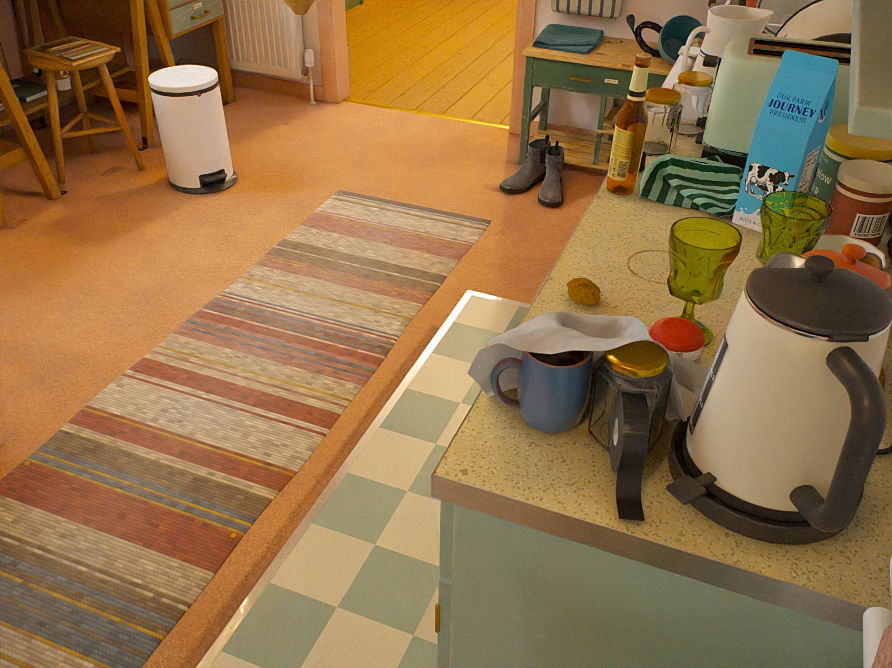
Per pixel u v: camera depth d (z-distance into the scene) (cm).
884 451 89.5
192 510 198.4
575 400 88.3
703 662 88.1
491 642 100.5
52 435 219.3
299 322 262.8
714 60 146.9
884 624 60.4
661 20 343.8
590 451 89.4
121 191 336.2
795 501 76.3
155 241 303.8
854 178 119.3
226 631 172.1
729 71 141.2
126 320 262.7
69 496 201.5
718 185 140.6
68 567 184.4
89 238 304.6
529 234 313.4
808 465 75.7
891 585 56.9
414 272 288.7
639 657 91.6
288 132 389.7
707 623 84.7
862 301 72.1
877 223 121.7
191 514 197.3
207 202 329.9
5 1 367.2
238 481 206.3
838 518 70.2
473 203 333.6
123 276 283.9
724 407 78.1
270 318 264.3
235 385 236.7
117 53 434.8
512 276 288.5
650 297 114.6
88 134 337.4
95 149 366.0
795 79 119.9
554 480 85.8
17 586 180.2
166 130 324.7
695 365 95.2
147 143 371.0
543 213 327.6
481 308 271.5
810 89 118.7
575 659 96.1
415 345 254.6
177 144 326.3
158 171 352.2
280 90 430.4
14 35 375.2
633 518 80.8
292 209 326.4
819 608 76.1
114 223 314.3
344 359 247.5
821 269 72.9
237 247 301.4
